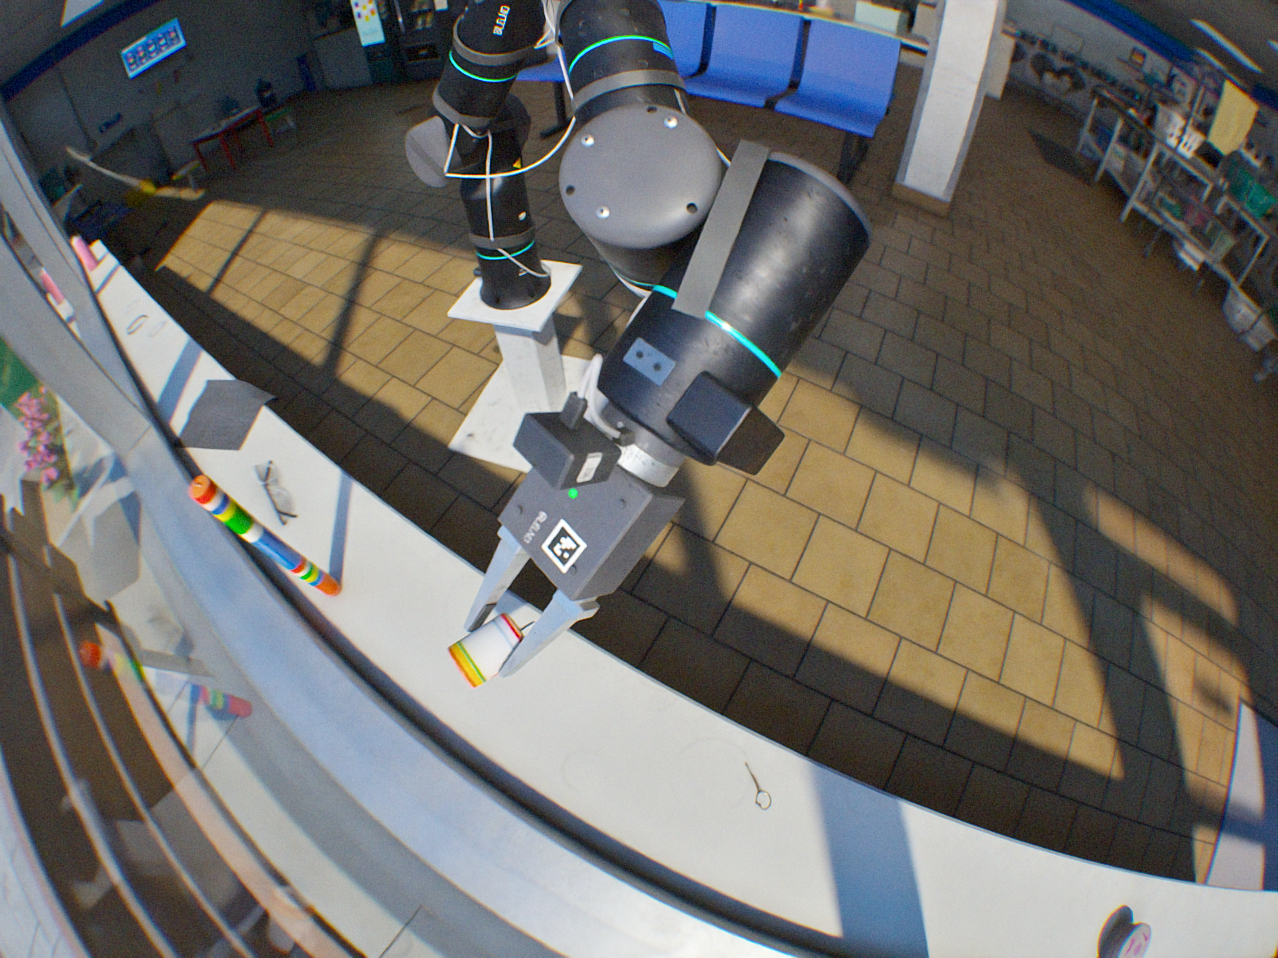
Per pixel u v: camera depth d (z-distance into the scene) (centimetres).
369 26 365.2
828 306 28.2
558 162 234.9
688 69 212.6
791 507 118.7
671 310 27.3
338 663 45.4
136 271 229.8
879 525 114.3
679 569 111.7
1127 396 134.5
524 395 127.4
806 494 120.4
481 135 65.3
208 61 370.6
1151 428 125.2
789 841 37.4
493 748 44.2
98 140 296.9
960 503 115.7
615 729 45.1
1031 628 94.4
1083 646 88.8
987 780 76.6
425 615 52.3
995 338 151.2
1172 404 131.6
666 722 45.2
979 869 31.5
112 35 220.2
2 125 68.6
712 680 97.4
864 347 148.4
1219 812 43.5
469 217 83.3
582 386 25.9
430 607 52.8
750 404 24.8
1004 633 95.1
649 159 25.7
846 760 85.0
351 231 212.5
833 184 23.9
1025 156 287.4
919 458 124.3
